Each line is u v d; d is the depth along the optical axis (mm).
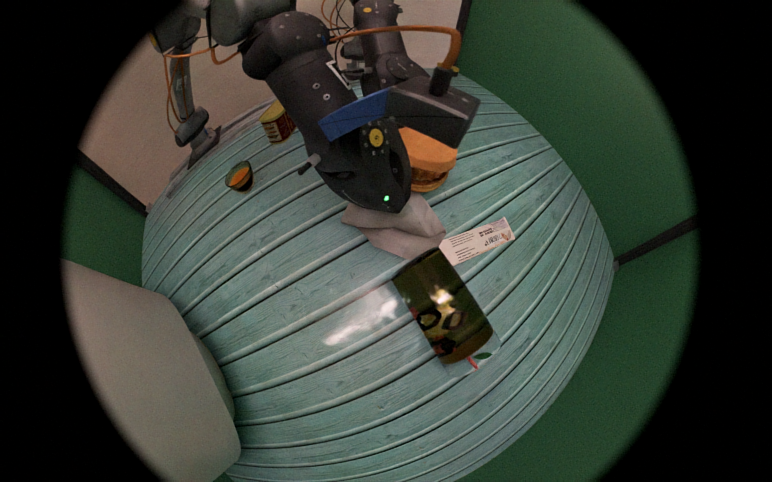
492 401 217
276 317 257
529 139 428
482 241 288
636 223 166
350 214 299
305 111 129
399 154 195
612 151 177
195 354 137
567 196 365
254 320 252
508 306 272
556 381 213
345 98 133
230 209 310
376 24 122
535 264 295
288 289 271
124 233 165
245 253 284
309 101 122
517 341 252
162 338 91
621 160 154
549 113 355
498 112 461
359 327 260
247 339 241
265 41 56
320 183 328
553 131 394
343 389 229
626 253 237
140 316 69
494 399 218
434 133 86
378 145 169
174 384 67
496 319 265
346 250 292
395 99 77
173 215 306
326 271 282
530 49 191
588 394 112
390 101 80
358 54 358
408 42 515
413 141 258
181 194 327
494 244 289
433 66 722
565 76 167
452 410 217
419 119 82
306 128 146
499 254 299
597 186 317
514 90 420
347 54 350
